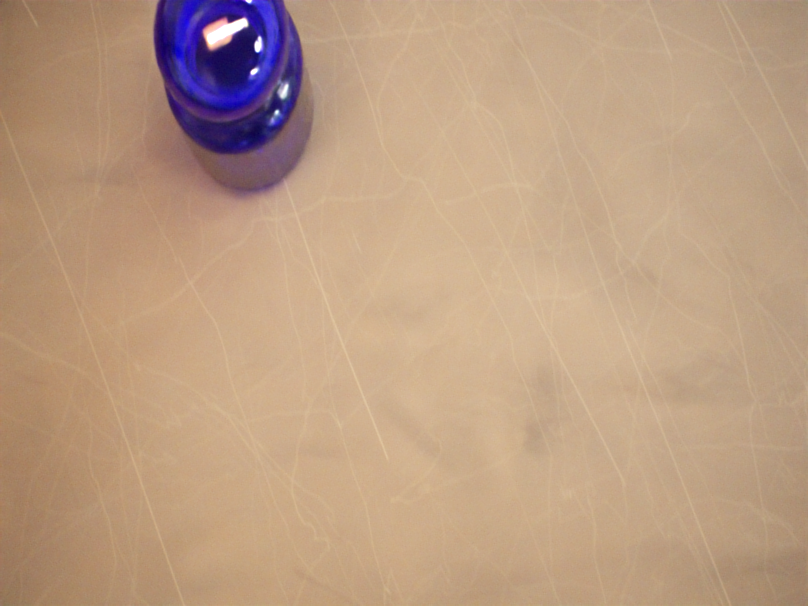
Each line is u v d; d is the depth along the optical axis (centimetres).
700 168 84.8
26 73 85.5
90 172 85.0
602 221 84.6
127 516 83.4
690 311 84.2
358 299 84.3
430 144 85.0
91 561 83.2
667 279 84.3
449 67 85.4
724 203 84.7
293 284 84.4
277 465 83.6
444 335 84.1
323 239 84.6
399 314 84.2
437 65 85.4
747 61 85.3
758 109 85.1
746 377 83.9
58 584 83.1
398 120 85.1
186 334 84.2
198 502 83.5
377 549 83.2
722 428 83.6
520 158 84.9
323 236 84.6
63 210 84.8
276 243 84.6
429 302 84.3
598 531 83.2
